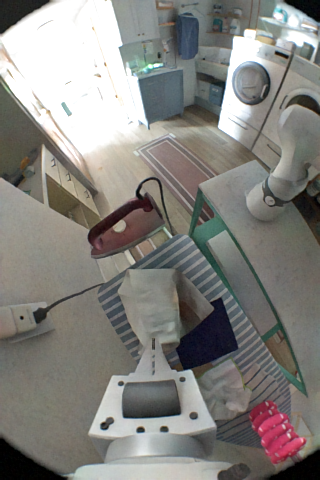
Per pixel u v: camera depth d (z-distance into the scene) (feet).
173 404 0.175
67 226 1.712
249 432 0.561
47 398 0.292
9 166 2.057
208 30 2.408
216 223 3.824
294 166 0.780
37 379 0.335
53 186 2.445
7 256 0.614
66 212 3.064
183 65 4.172
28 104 1.712
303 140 0.575
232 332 1.056
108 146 6.088
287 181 0.921
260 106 3.192
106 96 7.263
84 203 3.569
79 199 3.330
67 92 8.997
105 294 1.273
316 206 4.133
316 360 0.872
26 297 0.622
